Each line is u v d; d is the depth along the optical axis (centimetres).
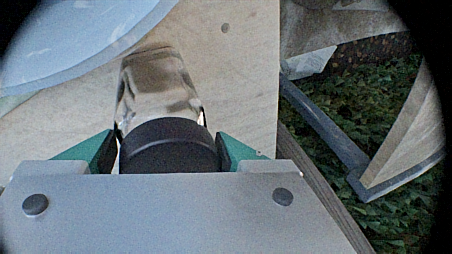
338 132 53.4
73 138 19.6
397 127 29.5
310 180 50.9
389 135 31.7
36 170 6.4
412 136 29.6
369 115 86.9
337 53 109.4
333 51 107.2
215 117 22.8
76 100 17.0
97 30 8.2
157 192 5.4
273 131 27.3
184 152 9.1
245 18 15.9
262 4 15.4
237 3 14.9
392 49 116.2
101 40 7.7
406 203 58.7
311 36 76.3
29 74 7.4
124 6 8.1
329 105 96.8
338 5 67.8
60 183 5.1
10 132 16.8
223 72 19.1
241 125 24.9
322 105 93.2
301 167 53.8
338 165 76.5
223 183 6.0
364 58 116.8
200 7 14.5
